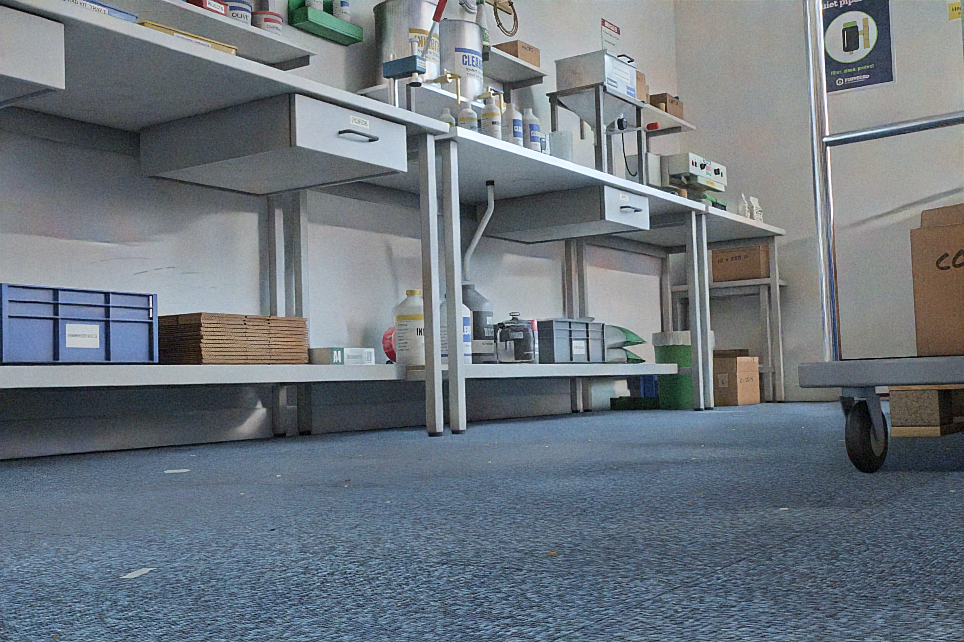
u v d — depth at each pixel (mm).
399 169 2967
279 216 3446
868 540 901
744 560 821
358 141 2827
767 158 6048
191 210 3216
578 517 1115
